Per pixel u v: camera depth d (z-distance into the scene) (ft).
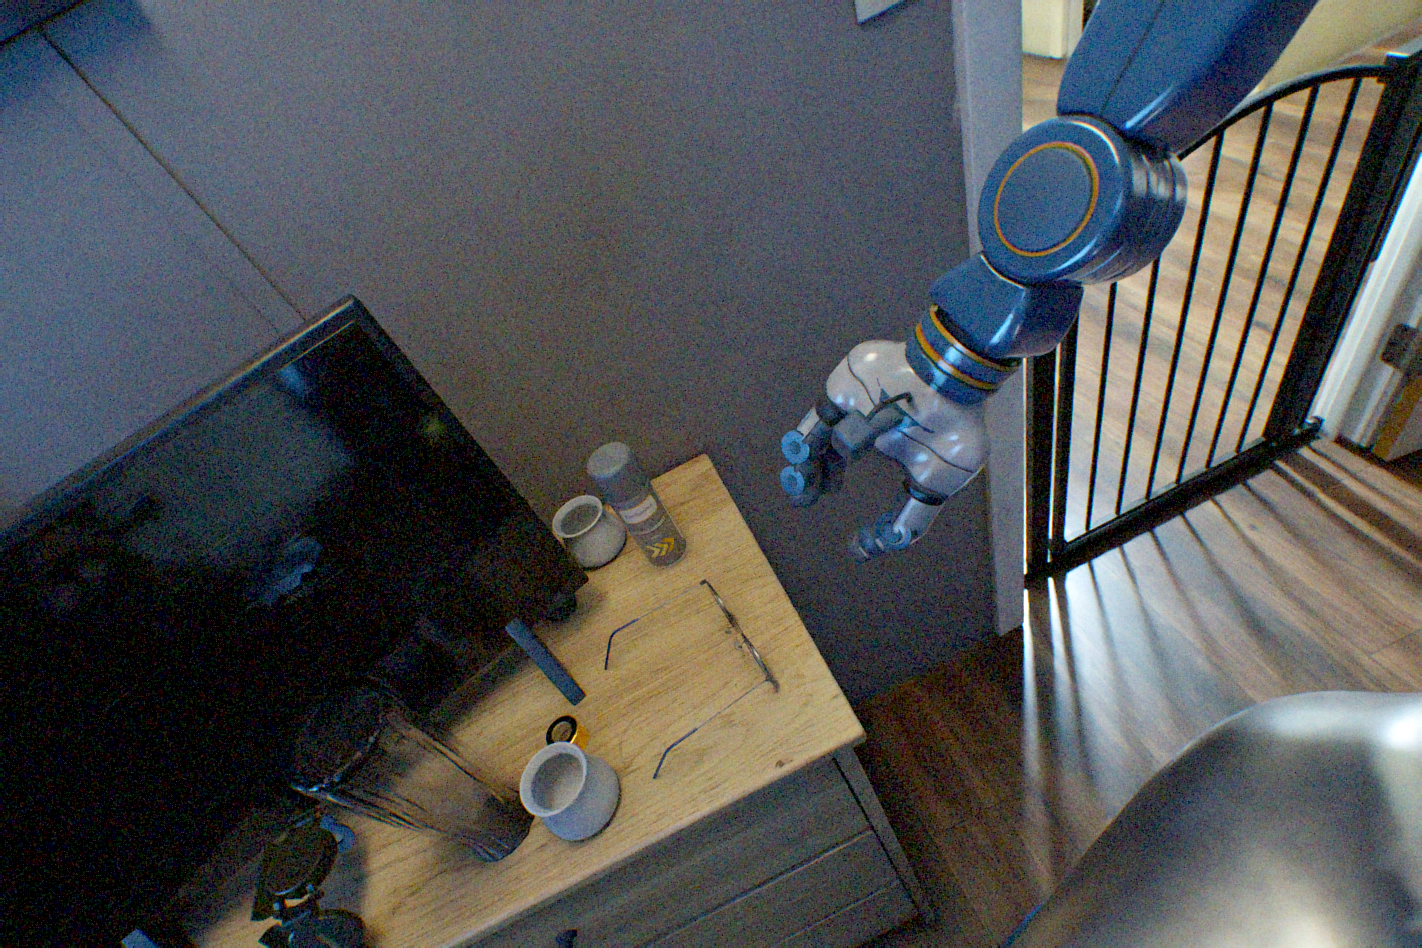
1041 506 4.229
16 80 1.455
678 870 2.067
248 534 1.533
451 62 1.677
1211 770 0.840
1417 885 0.621
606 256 2.108
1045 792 3.900
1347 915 0.651
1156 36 0.855
